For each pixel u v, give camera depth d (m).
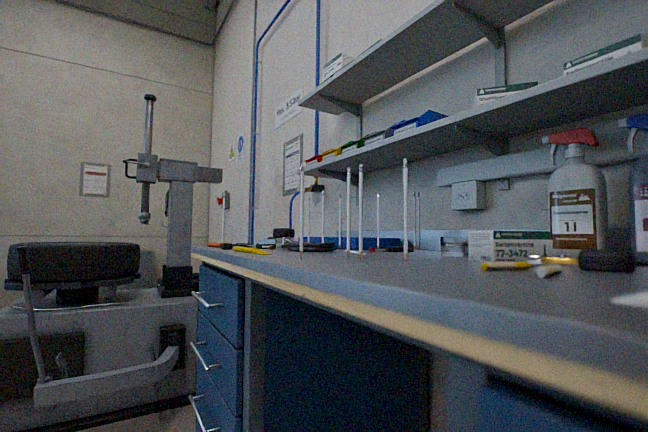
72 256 1.510
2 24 2.978
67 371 1.315
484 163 0.892
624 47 0.542
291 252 0.859
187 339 1.779
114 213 3.419
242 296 0.763
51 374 1.423
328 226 1.636
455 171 0.971
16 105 3.018
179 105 3.814
